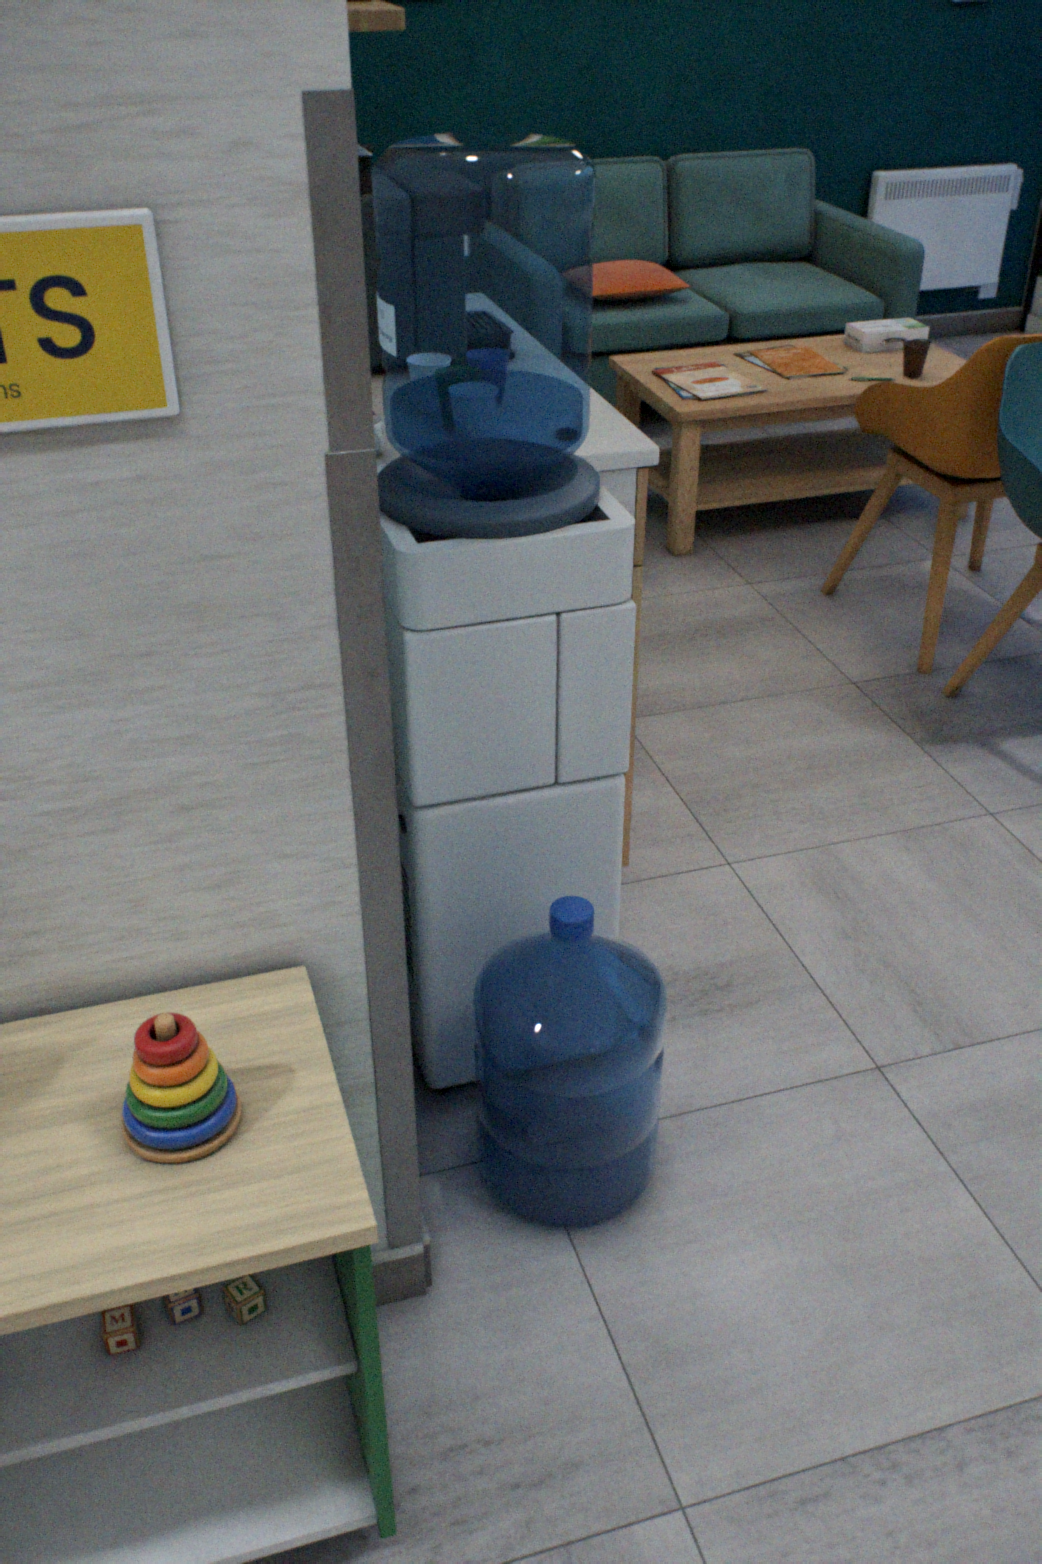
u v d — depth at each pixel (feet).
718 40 16.634
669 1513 5.534
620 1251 6.581
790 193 16.894
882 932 8.562
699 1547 5.419
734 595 12.565
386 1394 5.963
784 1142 7.145
